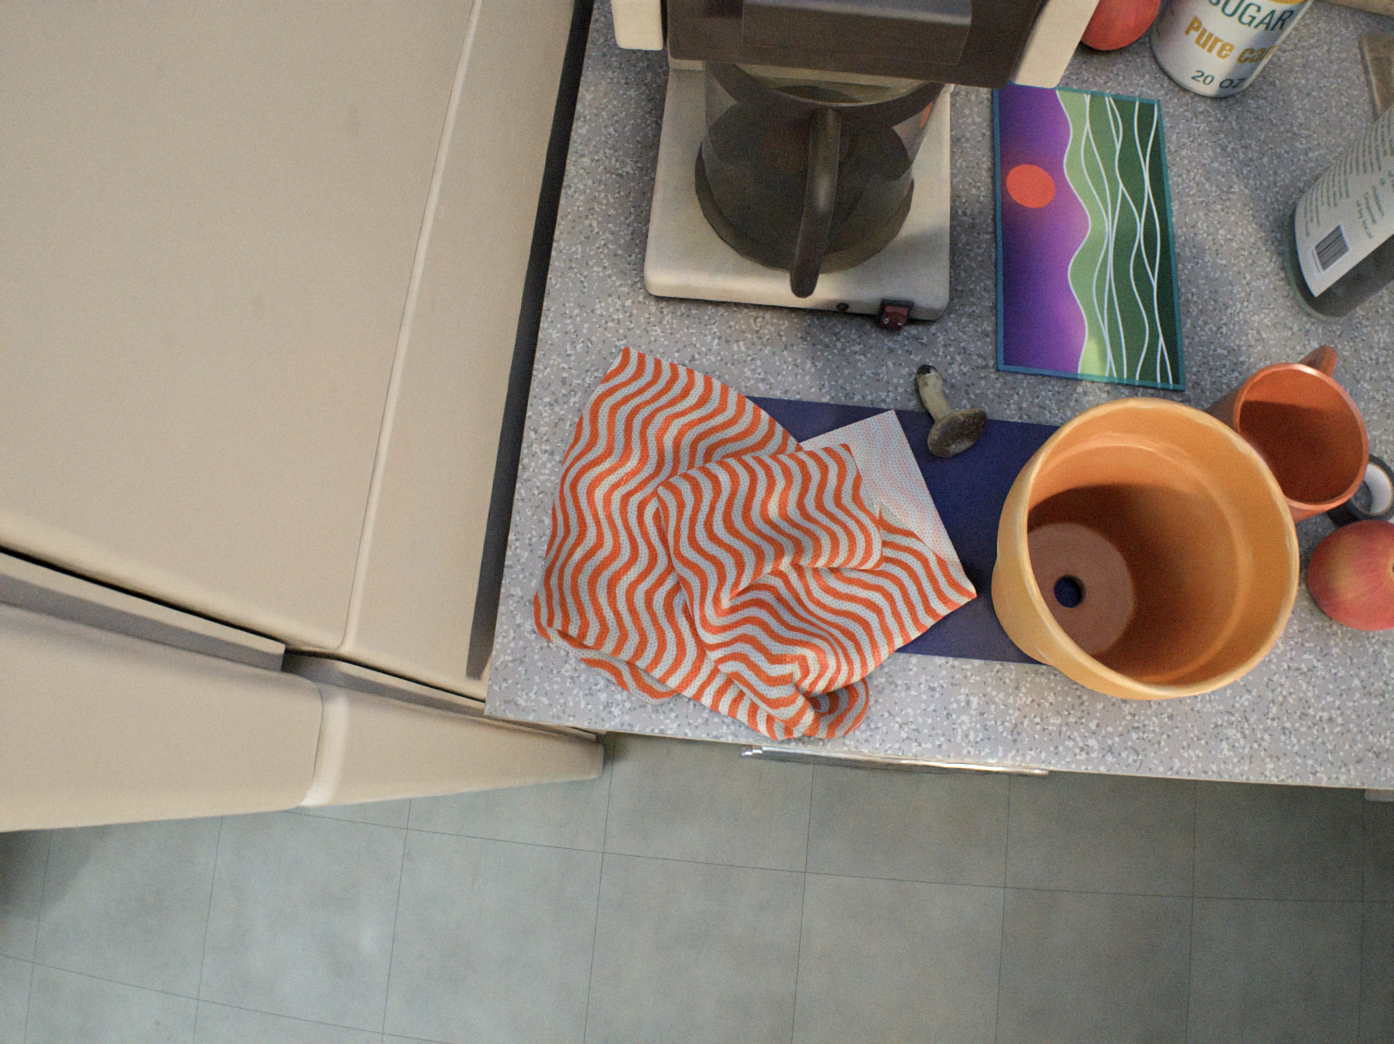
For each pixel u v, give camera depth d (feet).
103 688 0.708
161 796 0.805
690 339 1.925
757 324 1.931
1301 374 1.582
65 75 0.581
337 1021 4.349
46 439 0.618
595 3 2.133
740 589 1.661
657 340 1.925
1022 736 1.733
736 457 1.799
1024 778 4.587
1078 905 4.439
